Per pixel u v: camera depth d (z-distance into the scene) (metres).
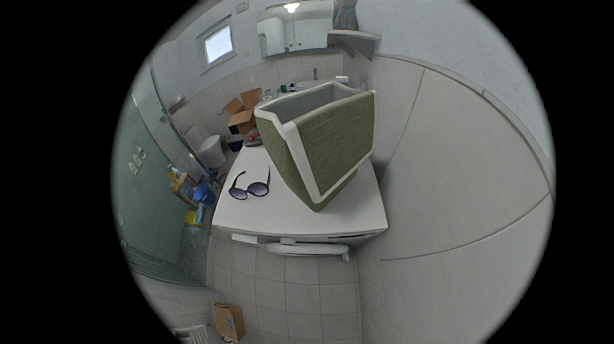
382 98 0.392
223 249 0.914
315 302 0.735
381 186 0.489
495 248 0.052
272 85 1.260
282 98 0.191
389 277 0.359
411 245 0.269
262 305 0.653
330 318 0.642
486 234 0.076
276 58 0.972
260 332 0.447
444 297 0.108
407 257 0.278
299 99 0.224
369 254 0.627
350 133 0.209
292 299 0.737
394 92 0.304
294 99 0.214
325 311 0.685
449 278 0.119
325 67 1.159
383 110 0.404
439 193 0.190
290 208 0.359
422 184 0.244
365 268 0.686
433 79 0.147
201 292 0.411
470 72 0.065
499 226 0.056
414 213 0.272
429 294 0.150
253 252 0.955
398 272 0.307
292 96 0.204
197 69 0.620
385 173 0.447
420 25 0.090
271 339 0.418
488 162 0.082
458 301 0.072
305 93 0.221
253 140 0.535
